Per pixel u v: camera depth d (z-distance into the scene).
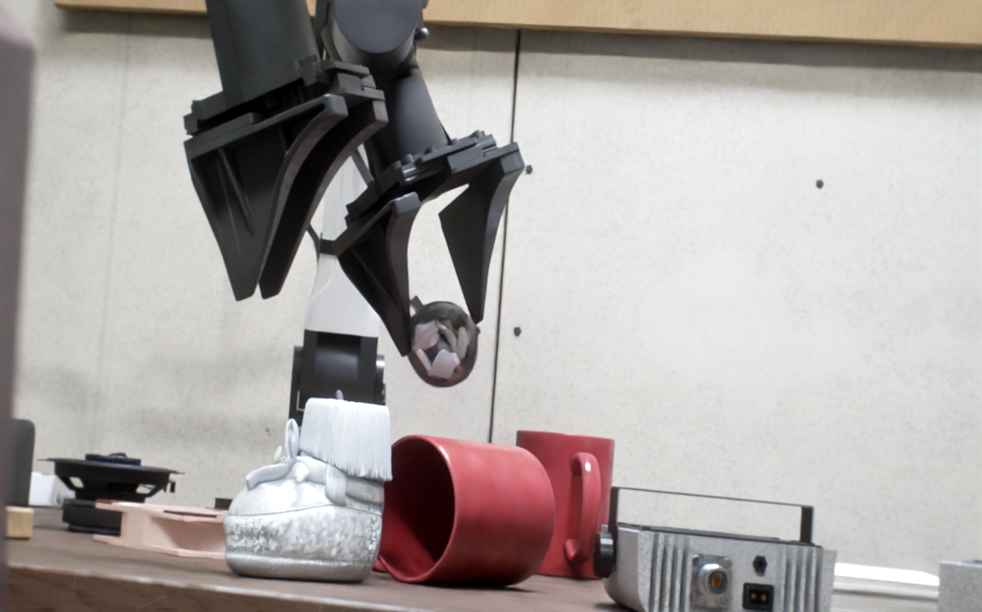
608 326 1.706
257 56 0.966
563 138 1.733
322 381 1.454
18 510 1.098
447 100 1.762
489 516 1.045
